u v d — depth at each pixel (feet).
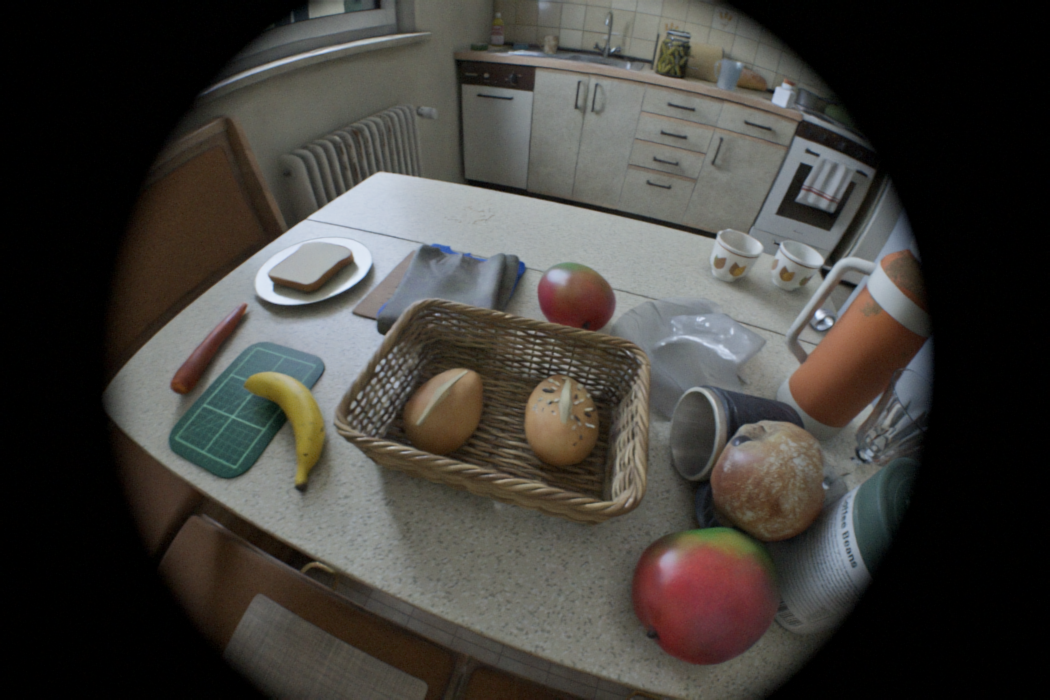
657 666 0.859
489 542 1.065
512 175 7.501
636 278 2.010
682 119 5.777
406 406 1.223
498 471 1.194
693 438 1.290
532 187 7.551
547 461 1.128
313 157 3.555
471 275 1.849
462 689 1.580
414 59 5.132
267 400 1.338
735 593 0.741
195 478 1.114
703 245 2.320
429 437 1.142
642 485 0.918
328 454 1.220
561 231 2.316
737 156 5.846
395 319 1.540
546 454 1.117
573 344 1.327
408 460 0.948
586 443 1.146
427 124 6.081
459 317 1.386
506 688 1.497
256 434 1.239
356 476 1.176
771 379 1.558
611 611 0.952
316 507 1.096
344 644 1.560
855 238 5.961
